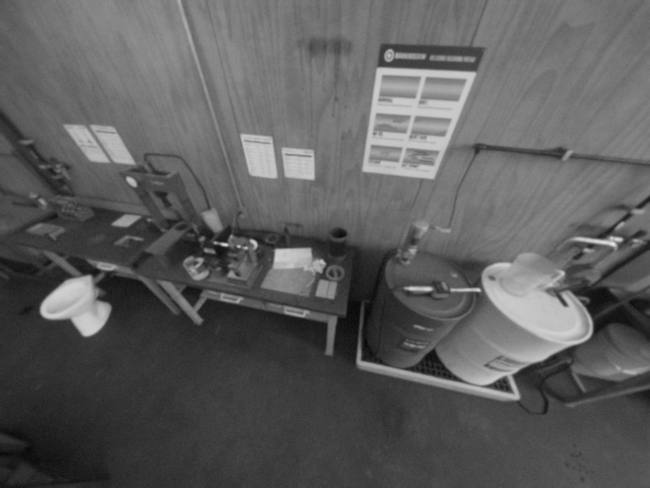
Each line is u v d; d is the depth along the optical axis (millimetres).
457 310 1195
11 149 1819
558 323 1147
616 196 1119
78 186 1976
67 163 1797
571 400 1643
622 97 864
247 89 1135
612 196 1123
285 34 951
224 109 1231
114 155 1630
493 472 1388
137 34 1061
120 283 2461
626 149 976
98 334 2007
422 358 1804
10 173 2055
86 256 1587
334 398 1682
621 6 713
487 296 1266
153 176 1243
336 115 1135
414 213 1446
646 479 1364
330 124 1172
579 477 1372
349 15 870
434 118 1053
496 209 1308
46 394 1637
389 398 1691
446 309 1197
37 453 1389
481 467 1405
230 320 2156
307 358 1903
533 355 1203
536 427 1568
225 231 1627
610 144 977
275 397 1677
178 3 924
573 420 1602
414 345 1414
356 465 1402
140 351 1905
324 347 1980
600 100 885
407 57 921
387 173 1294
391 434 1525
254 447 1455
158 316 2165
